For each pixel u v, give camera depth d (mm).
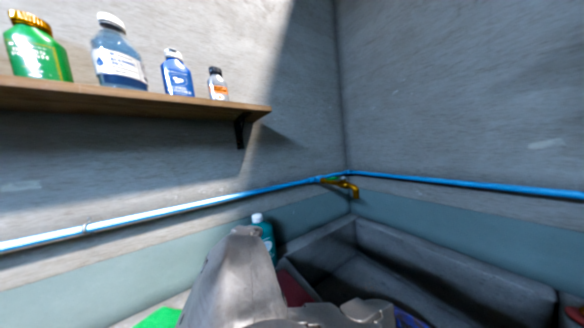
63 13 294
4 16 260
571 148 312
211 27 436
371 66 619
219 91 360
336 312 78
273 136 553
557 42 308
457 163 454
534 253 366
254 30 506
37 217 282
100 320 325
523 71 344
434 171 502
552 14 308
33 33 217
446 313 471
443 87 455
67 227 301
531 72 336
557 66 312
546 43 317
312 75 652
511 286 365
